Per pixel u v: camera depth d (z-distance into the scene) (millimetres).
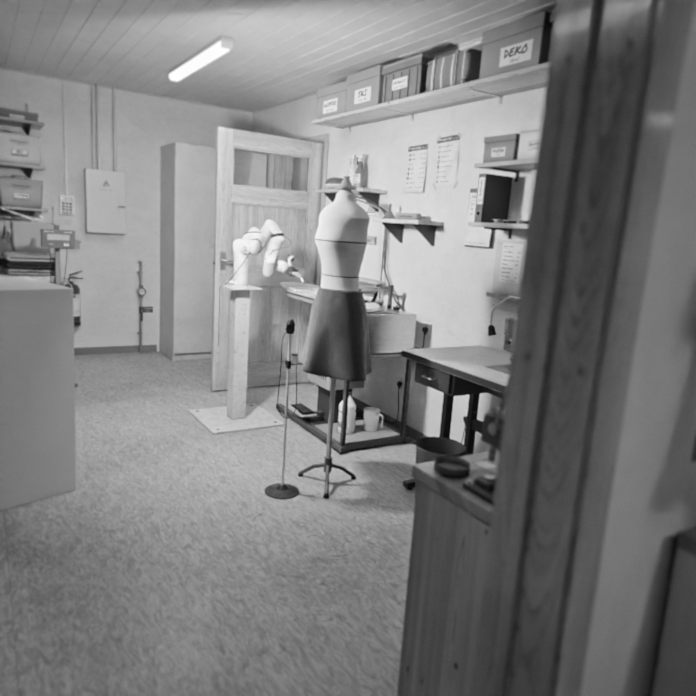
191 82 5020
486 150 3119
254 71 4495
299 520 2843
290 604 2216
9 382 2680
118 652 1924
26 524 2653
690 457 1042
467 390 2920
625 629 1043
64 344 2831
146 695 1762
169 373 5324
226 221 4625
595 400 865
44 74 5167
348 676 1886
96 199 5504
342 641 2040
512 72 2853
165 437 3787
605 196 831
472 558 1445
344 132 4675
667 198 865
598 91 835
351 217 2846
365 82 3925
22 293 2655
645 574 1042
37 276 4067
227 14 3301
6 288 2658
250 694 1789
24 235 4285
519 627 1001
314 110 5070
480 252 3461
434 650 1586
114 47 4141
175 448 3619
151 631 2028
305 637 2047
